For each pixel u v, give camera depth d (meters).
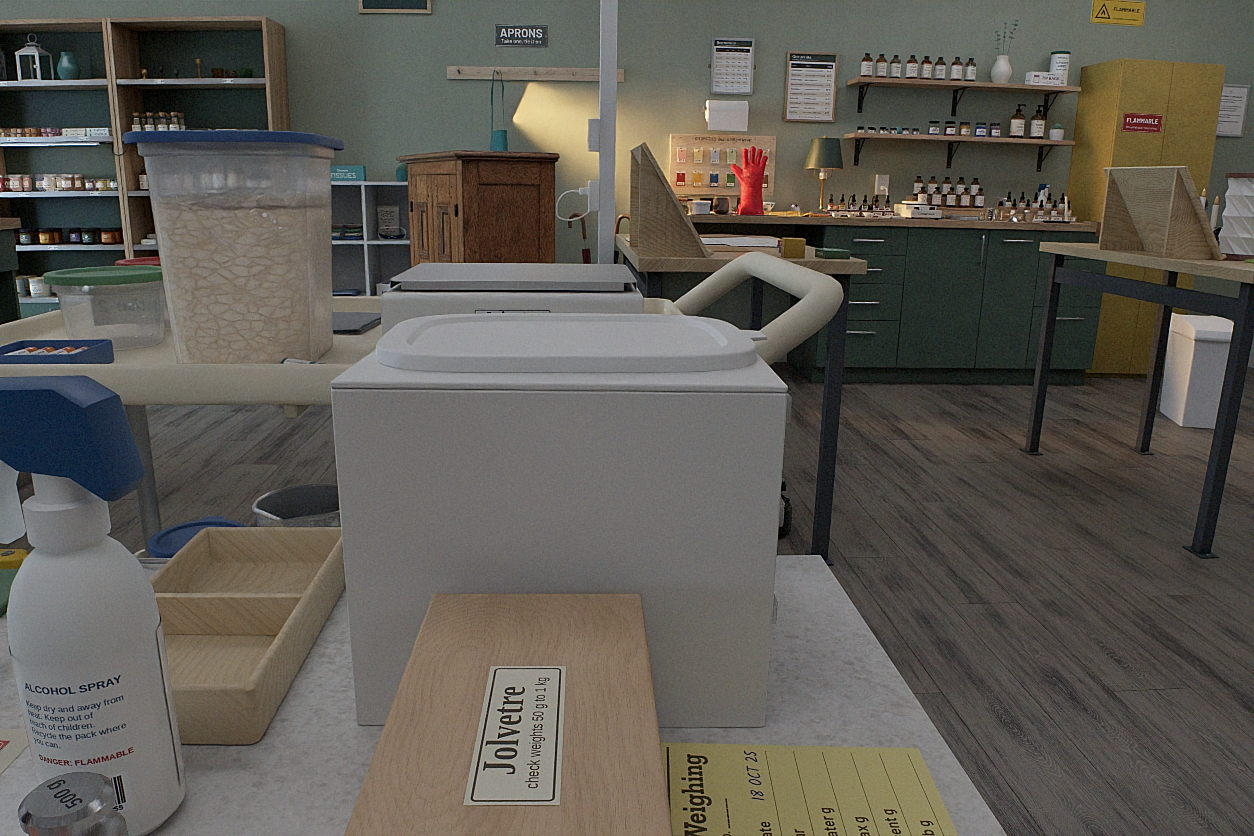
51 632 0.362
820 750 0.470
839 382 2.429
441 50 4.963
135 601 0.385
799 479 3.301
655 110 5.110
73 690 0.369
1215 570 2.525
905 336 4.849
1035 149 5.277
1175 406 4.218
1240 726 1.764
